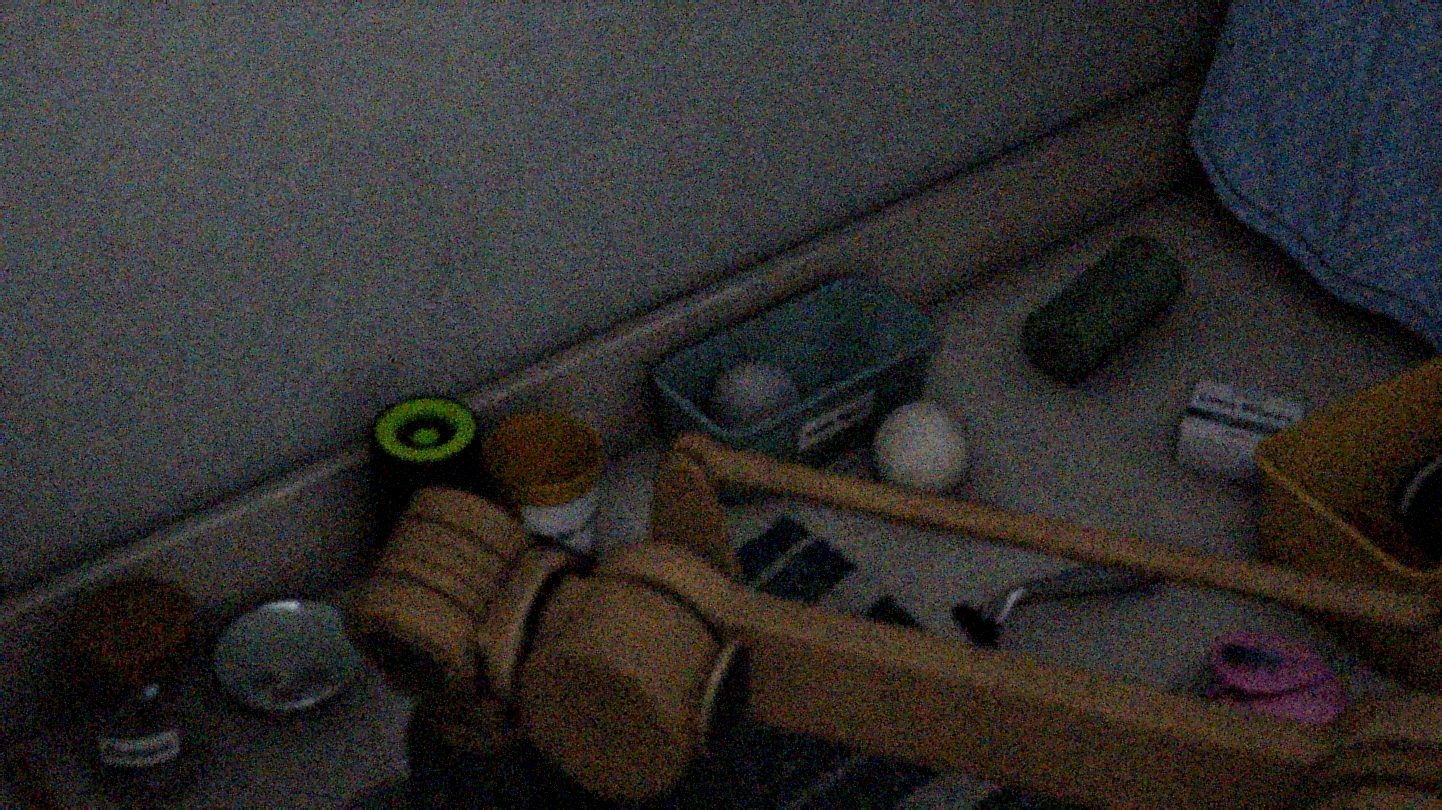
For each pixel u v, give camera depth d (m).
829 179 1.874
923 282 1.964
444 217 1.640
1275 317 1.980
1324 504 1.747
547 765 1.195
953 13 1.890
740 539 1.737
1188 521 1.764
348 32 1.529
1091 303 1.892
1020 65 1.967
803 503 1.772
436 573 1.101
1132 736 1.003
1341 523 1.614
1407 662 1.624
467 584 1.103
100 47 1.420
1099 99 2.052
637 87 1.707
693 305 1.805
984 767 1.047
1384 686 1.627
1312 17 1.827
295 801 1.521
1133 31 2.045
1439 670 0.974
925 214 1.932
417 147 1.602
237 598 1.629
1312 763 0.969
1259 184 1.916
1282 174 1.895
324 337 1.615
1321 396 1.893
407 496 1.580
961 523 1.060
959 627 1.666
